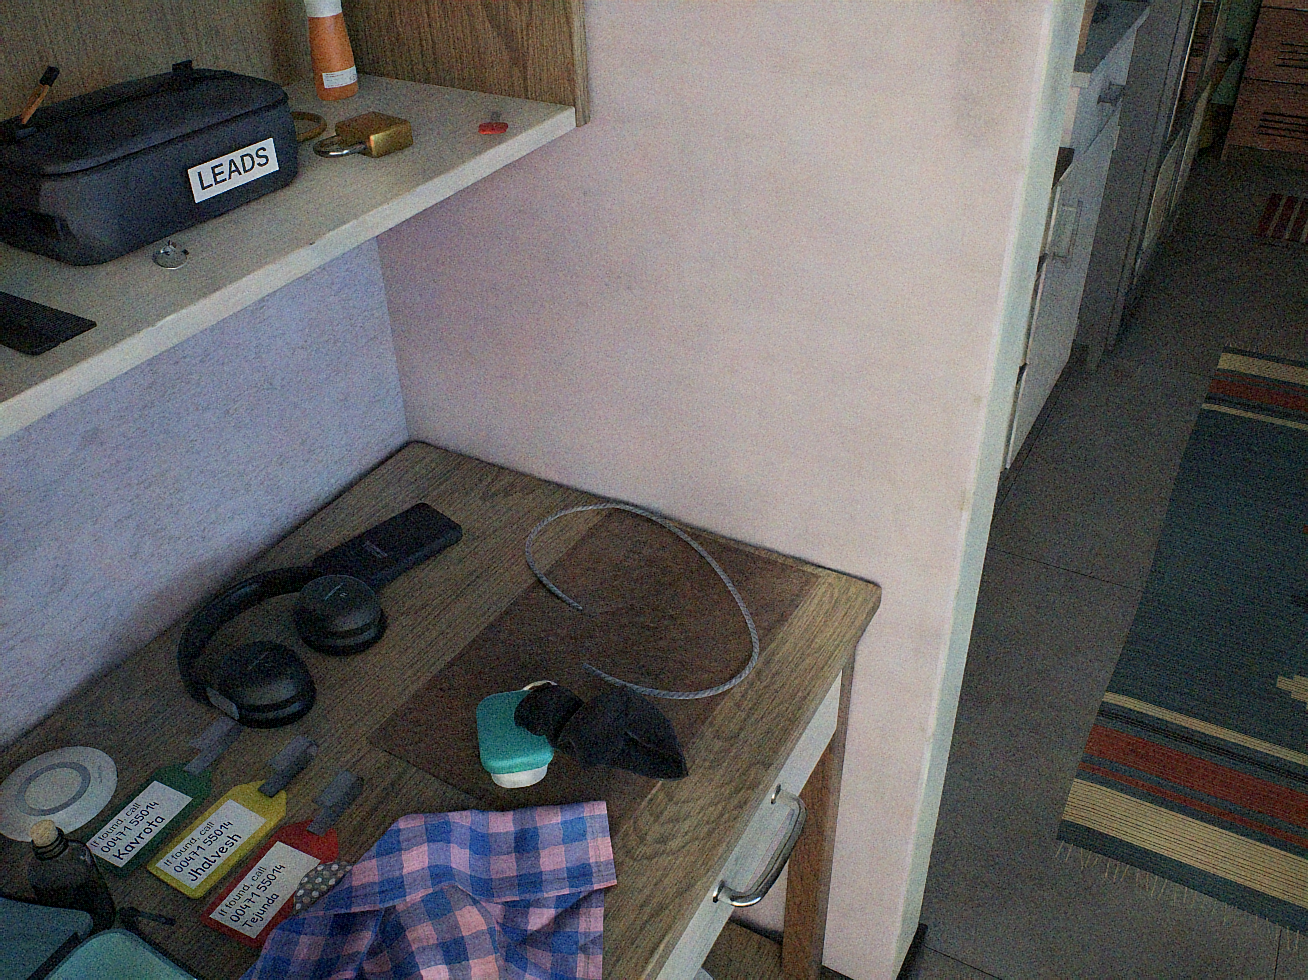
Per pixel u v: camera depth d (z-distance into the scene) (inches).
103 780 35.50
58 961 27.12
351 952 30.09
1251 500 94.23
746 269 39.10
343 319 46.50
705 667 39.23
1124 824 68.32
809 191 36.51
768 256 38.43
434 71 39.85
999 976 60.76
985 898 64.62
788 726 37.22
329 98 38.65
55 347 24.77
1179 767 71.74
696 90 36.65
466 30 38.37
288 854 33.39
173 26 35.83
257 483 44.70
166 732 37.58
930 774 48.21
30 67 32.22
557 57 37.19
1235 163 157.24
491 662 39.68
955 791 70.79
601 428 46.14
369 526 46.47
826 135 35.29
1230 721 74.74
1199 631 81.70
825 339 38.97
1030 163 33.02
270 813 34.62
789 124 35.70
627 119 38.41
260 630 41.52
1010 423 89.02
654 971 30.72
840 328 38.47
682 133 37.67
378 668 39.80
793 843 37.54
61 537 37.56
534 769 34.53
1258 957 61.34
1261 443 101.01
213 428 42.01
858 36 33.30
